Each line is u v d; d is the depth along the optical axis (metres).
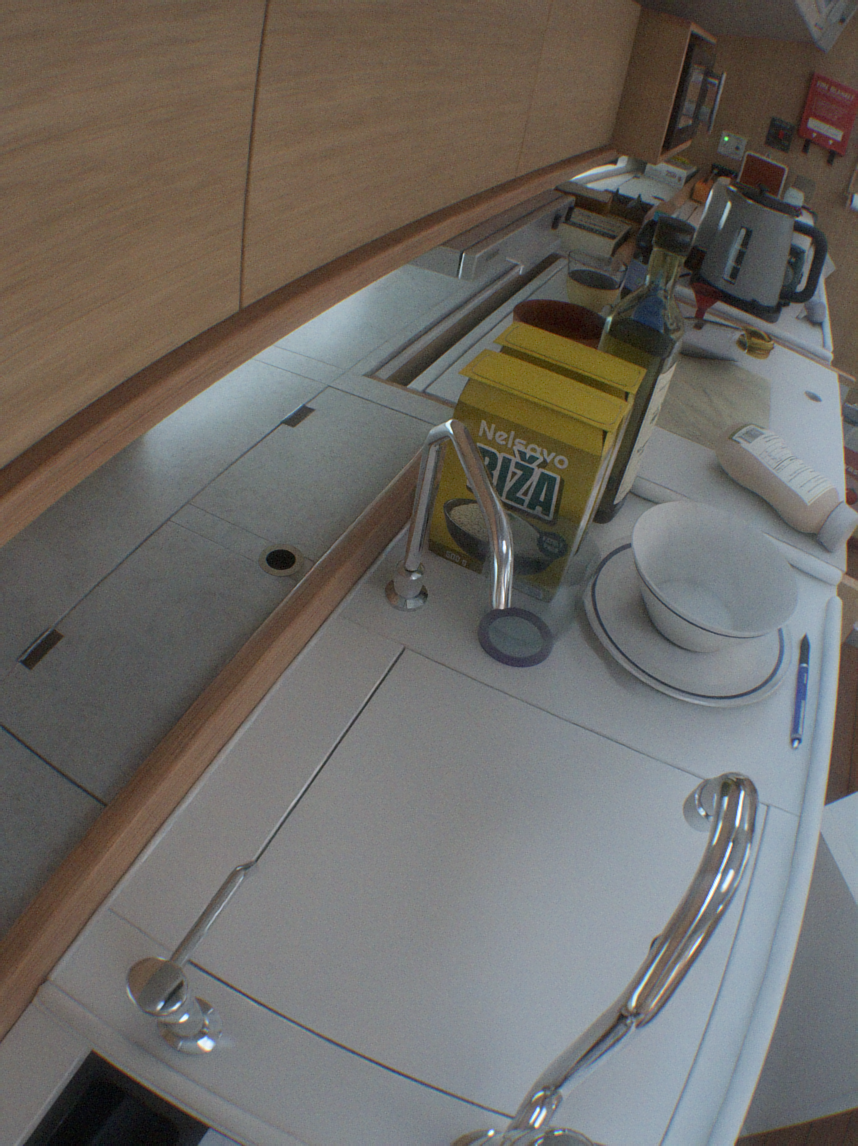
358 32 0.409
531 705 0.552
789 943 0.408
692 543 0.642
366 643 0.566
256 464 0.688
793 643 0.635
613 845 0.473
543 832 0.475
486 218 0.818
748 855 0.252
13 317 0.290
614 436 0.540
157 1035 0.335
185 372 0.427
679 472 0.798
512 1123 0.285
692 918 0.246
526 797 0.493
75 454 0.363
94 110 0.265
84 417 0.381
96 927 0.374
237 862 0.426
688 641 0.573
